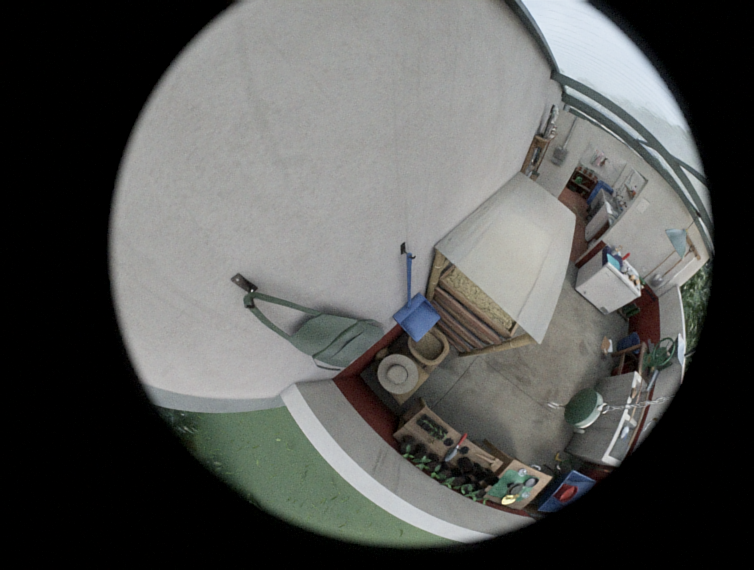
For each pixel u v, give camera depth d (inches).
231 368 10.68
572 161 69.21
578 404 12.72
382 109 9.88
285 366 18.82
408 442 29.28
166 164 2.42
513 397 54.86
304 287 14.46
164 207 3.10
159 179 2.34
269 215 8.74
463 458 27.32
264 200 8.01
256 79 3.85
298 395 22.39
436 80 10.74
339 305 20.82
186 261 5.14
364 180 12.87
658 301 40.95
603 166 125.82
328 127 8.32
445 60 9.65
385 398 58.05
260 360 14.10
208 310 7.30
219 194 5.67
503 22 8.25
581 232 122.86
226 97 3.34
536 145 53.48
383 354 58.93
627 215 54.19
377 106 9.48
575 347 64.46
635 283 49.29
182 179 3.55
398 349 69.76
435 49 8.41
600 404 9.40
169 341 4.12
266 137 6.15
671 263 31.07
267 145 6.44
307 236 11.89
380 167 13.19
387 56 7.17
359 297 23.54
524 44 12.69
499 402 54.40
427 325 43.37
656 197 33.36
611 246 70.25
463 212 34.58
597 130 47.73
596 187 138.48
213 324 7.91
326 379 36.28
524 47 13.21
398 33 6.16
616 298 61.20
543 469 24.62
